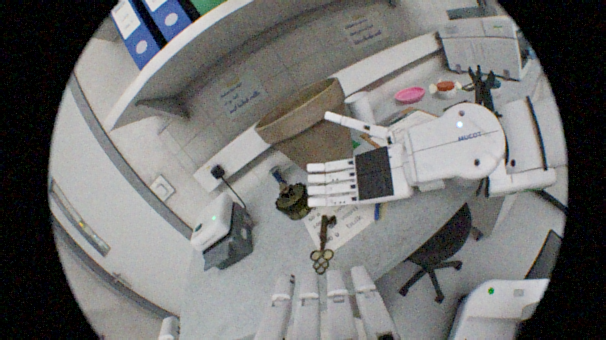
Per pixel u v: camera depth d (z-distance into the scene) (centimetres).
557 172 35.8
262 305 30.4
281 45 49.2
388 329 6.6
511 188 10.7
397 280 94.8
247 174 66.0
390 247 27.2
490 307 32.8
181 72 34.2
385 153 24.5
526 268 44.1
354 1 46.4
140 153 49.9
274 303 10.5
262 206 57.9
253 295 33.2
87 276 52.8
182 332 31.6
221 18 23.0
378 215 32.0
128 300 77.7
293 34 48.3
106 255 64.2
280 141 39.5
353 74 56.2
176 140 52.6
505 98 30.8
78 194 45.3
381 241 28.9
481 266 67.3
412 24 53.7
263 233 47.4
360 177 27.3
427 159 16.6
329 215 40.1
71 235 48.1
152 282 83.5
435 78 62.9
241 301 33.2
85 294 42.8
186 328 32.3
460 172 13.9
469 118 13.3
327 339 45.4
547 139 6.7
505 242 64.1
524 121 9.2
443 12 51.7
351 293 26.7
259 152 59.9
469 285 65.4
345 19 49.0
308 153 42.5
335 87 36.1
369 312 8.3
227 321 30.3
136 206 62.2
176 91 43.6
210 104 51.5
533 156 8.6
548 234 40.6
